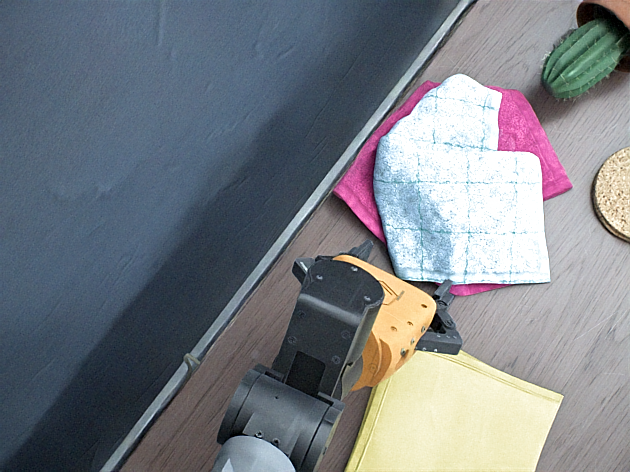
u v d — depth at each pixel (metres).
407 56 1.623
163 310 1.308
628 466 1.030
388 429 1.034
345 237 1.092
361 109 1.572
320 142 1.478
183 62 0.893
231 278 1.514
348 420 1.046
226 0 0.892
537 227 1.077
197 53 0.907
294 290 1.079
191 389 1.056
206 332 1.581
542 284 1.076
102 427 1.398
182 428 1.047
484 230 1.042
